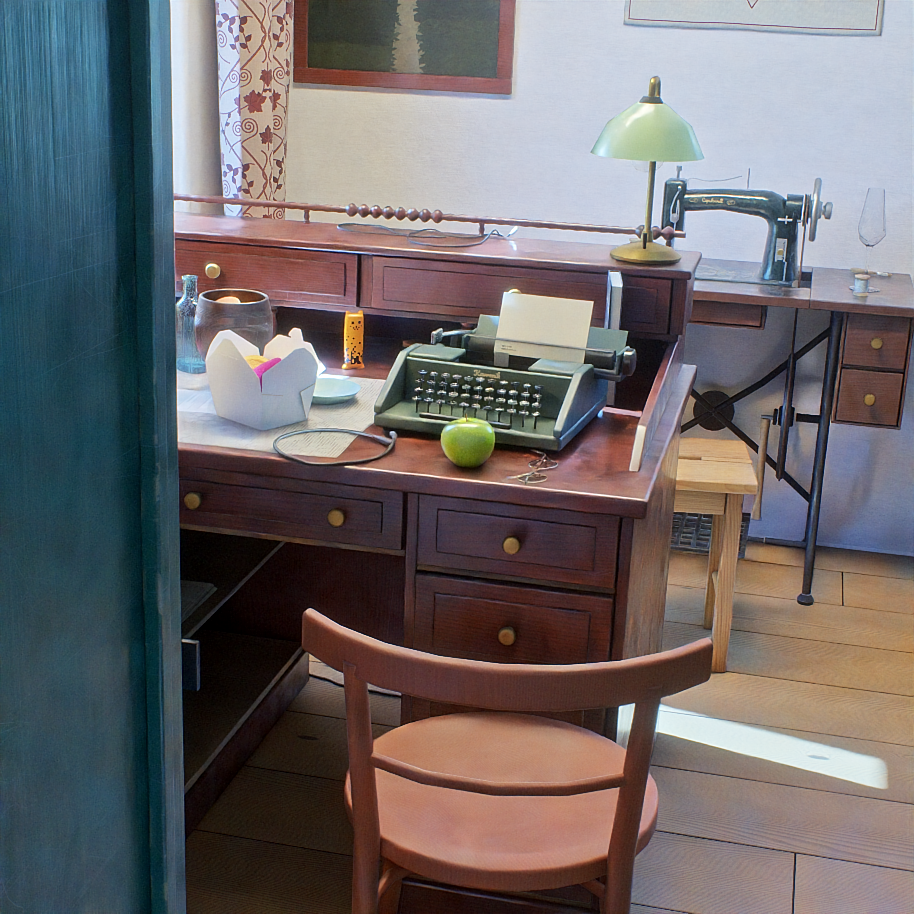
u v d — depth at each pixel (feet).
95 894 2.657
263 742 9.635
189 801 8.481
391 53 13.103
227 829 8.641
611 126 8.112
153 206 2.503
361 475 7.053
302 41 13.229
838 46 12.276
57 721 2.440
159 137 2.496
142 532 2.679
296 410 7.684
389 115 13.303
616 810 5.686
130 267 2.525
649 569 8.129
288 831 8.646
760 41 12.405
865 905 8.166
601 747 6.605
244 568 9.191
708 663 5.561
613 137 8.066
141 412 2.611
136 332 2.575
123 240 2.488
